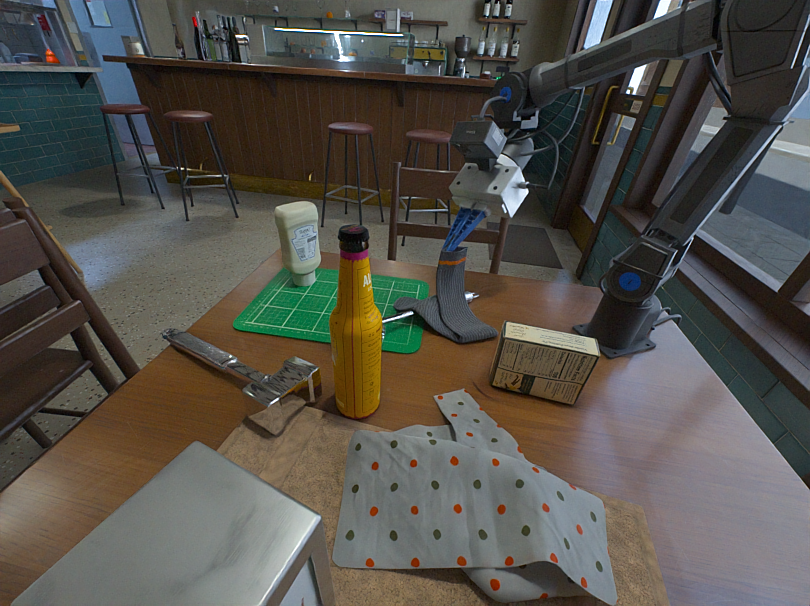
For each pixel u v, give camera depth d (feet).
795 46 0.985
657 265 1.421
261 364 1.545
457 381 1.521
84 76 11.782
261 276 2.182
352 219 9.883
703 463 1.250
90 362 2.807
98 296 6.110
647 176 5.678
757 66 1.045
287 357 1.590
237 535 0.559
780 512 1.117
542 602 0.881
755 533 1.060
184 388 1.410
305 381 1.293
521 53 13.575
